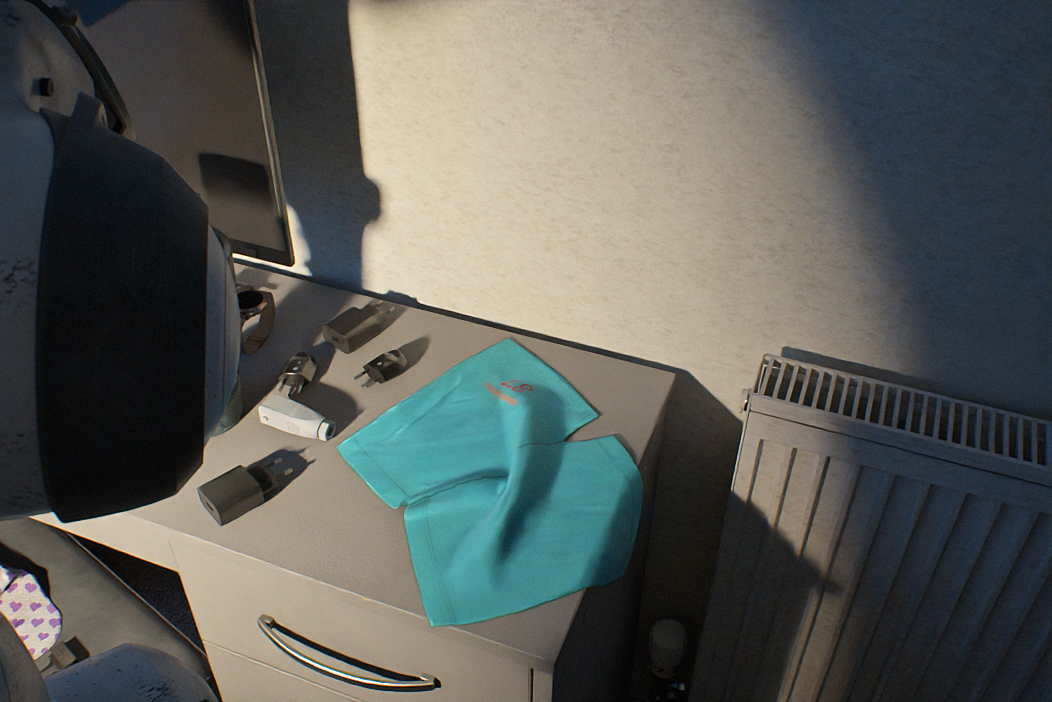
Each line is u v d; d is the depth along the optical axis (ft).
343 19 3.277
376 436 3.287
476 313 3.838
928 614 3.479
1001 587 3.253
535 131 3.264
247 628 3.275
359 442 3.259
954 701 3.696
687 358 3.590
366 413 3.395
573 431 3.327
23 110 0.922
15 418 0.770
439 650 2.910
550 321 3.724
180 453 0.852
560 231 3.465
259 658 3.374
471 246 3.650
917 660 3.638
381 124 3.474
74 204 0.795
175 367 0.811
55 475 0.799
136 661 1.621
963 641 3.487
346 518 3.036
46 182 0.815
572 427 3.338
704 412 3.711
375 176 3.621
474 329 3.754
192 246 0.848
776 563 3.606
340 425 3.349
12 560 3.967
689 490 3.982
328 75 3.432
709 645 3.994
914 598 3.430
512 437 3.269
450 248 3.693
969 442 3.157
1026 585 3.238
